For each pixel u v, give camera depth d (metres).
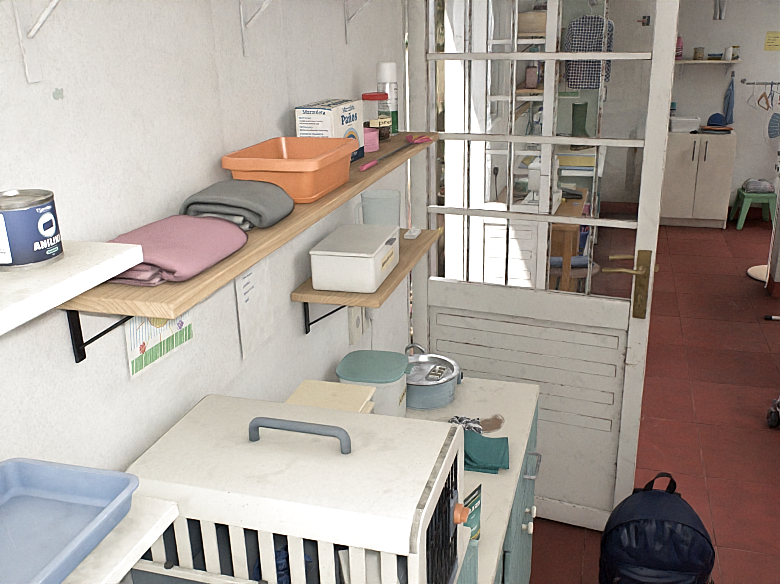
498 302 2.676
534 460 2.308
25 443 0.975
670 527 2.292
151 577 1.139
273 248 1.138
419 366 2.259
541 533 2.822
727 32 6.446
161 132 1.214
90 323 1.081
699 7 6.443
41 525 0.821
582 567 2.646
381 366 1.965
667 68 2.224
